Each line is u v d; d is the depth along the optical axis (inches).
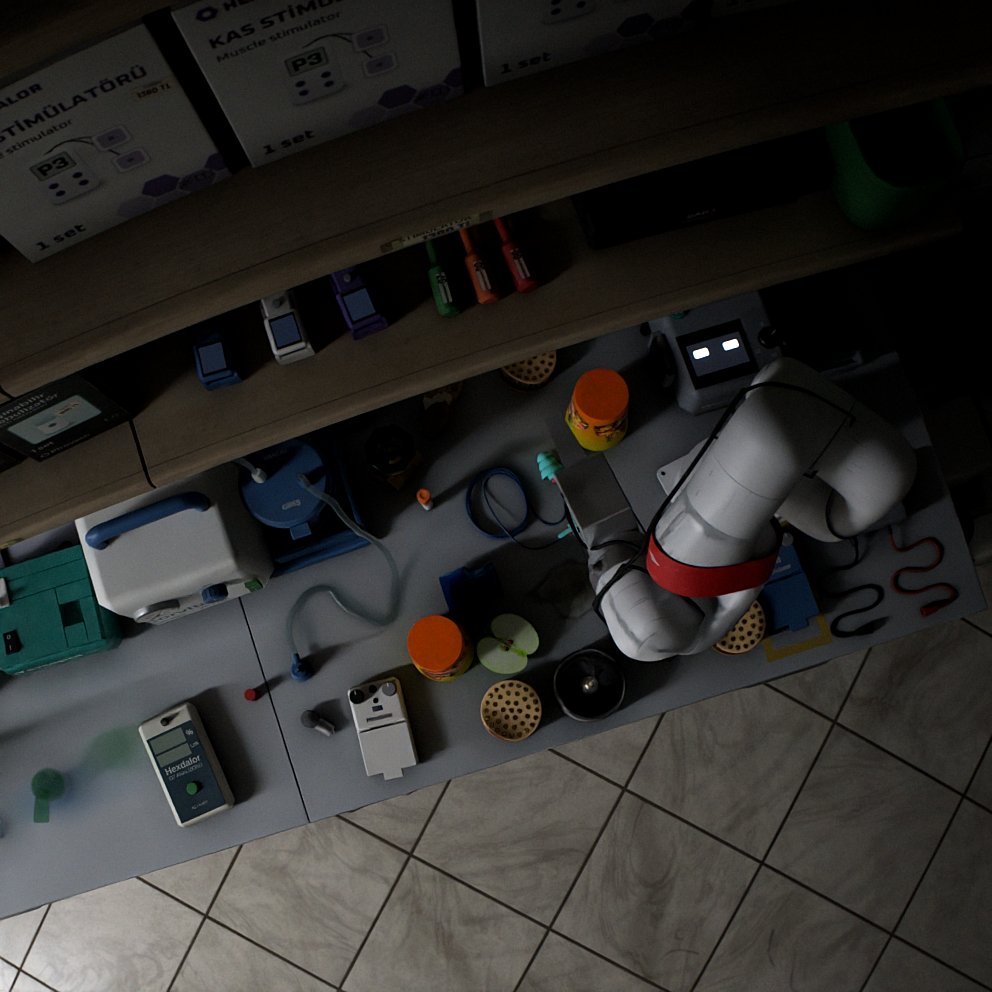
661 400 57.97
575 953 94.76
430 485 60.18
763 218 39.69
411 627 60.64
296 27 23.54
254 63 24.52
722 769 92.20
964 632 88.25
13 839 64.81
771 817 91.65
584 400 53.87
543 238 41.14
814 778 90.93
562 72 27.92
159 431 43.89
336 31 24.11
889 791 89.88
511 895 95.47
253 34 23.35
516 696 58.48
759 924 92.11
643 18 26.27
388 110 28.27
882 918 90.33
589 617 59.09
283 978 98.94
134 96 24.41
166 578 54.73
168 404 43.79
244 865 99.13
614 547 45.04
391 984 97.41
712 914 92.75
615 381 53.58
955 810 88.98
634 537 45.29
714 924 92.75
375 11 23.67
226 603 62.24
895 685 89.47
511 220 41.31
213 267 29.72
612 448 58.52
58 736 64.12
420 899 96.73
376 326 41.73
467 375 42.42
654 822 93.30
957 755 88.76
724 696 91.95
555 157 28.08
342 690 61.38
